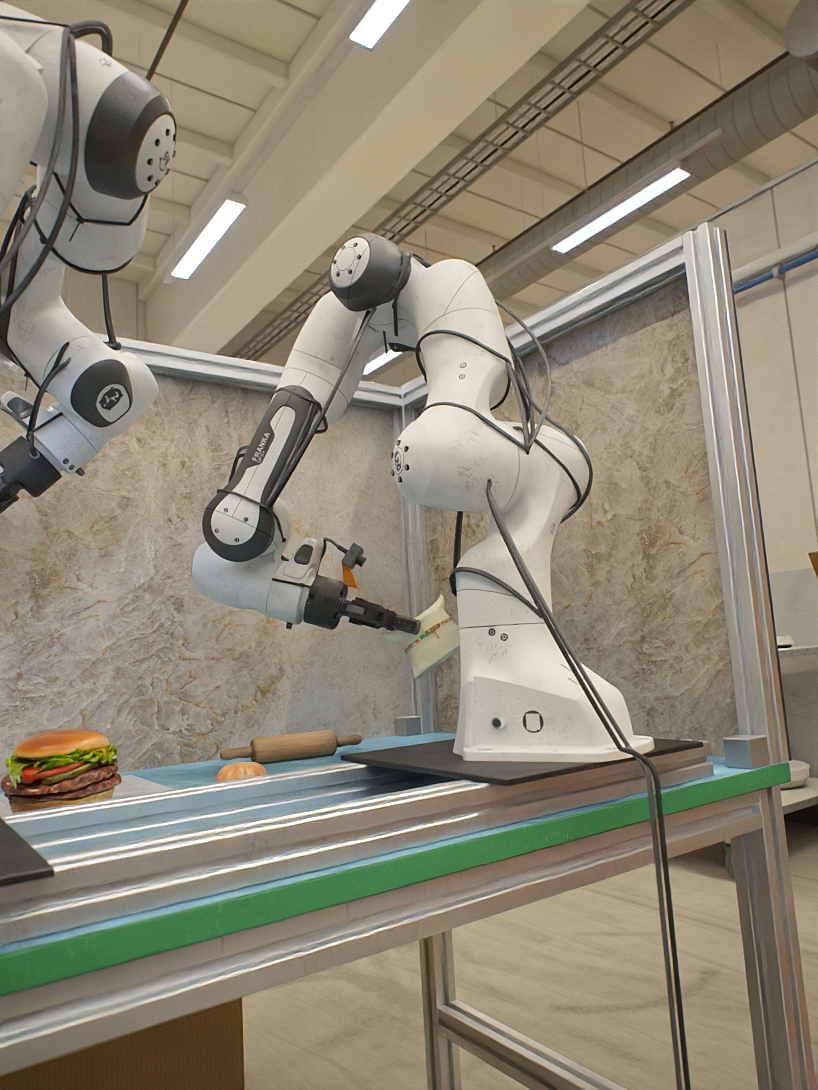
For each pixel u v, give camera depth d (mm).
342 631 1506
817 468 3524
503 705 831
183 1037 1297
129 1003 508
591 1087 1150
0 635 1166
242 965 561
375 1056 1709
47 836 684
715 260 1041
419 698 1543
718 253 1055
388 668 1554
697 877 2833
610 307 1206
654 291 1156
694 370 1097
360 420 1604
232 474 1131
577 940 2304
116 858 516
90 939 489
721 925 2354
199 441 1394
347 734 1479
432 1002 1450
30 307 970
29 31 626
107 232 806
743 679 980
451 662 1526
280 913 563
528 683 821
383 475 1617
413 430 871
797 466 3600
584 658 1247
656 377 1150
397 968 2178
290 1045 1780
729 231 3926
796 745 3563
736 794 895
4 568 1182
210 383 1423
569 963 2142
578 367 1277
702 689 1071
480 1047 1341
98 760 915
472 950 2275
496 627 858
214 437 1412
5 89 558
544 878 726
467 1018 1387
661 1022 1784
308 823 598
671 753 858
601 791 787
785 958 920
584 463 937
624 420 1196
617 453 1205
